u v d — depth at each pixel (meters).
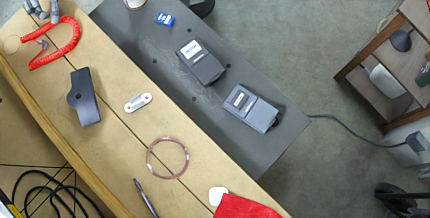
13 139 0.795
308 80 1.798
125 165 0.787
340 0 1.908
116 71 0.835
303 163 1.707
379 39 1.259
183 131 0.806
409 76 1.350
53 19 0.813
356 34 1.862
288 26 1.863
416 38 1.391
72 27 0.860
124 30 0.908
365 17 1.888
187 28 0.910
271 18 1.871
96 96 0.821
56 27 0.860
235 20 1.865
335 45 1.844
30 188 0.769
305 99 1.776
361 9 1.899
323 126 1.747
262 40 1.842
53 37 0.854
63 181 0.775
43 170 0.780
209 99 0.870
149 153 0.790
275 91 0.876
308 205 1.662
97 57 0.842
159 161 0.791
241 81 0.881
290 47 1.836
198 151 0.796
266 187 1.680
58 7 0.873
